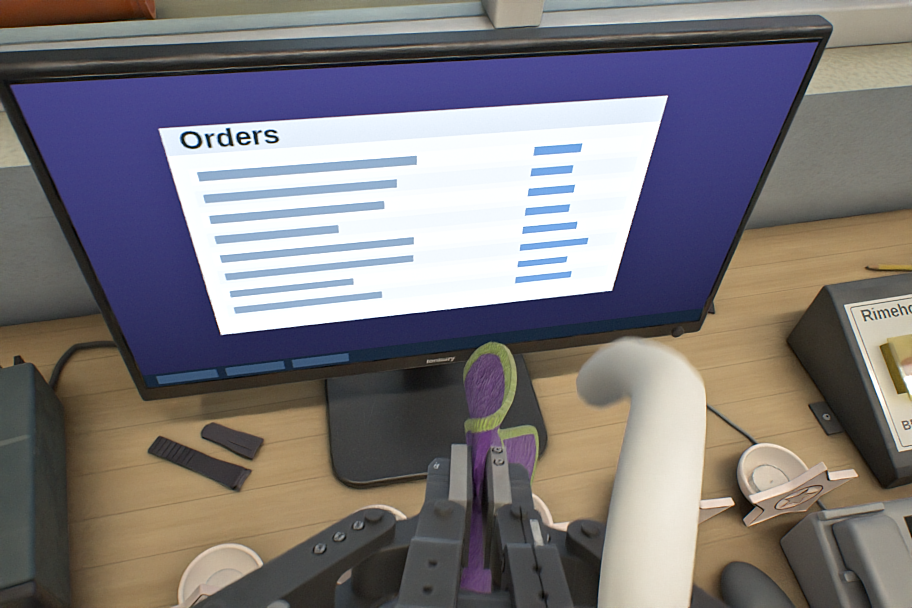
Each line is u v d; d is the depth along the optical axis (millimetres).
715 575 658
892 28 888
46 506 598
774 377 812
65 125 420
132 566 632
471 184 513
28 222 709
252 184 476
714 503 626
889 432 715
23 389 639
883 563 577
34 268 755
